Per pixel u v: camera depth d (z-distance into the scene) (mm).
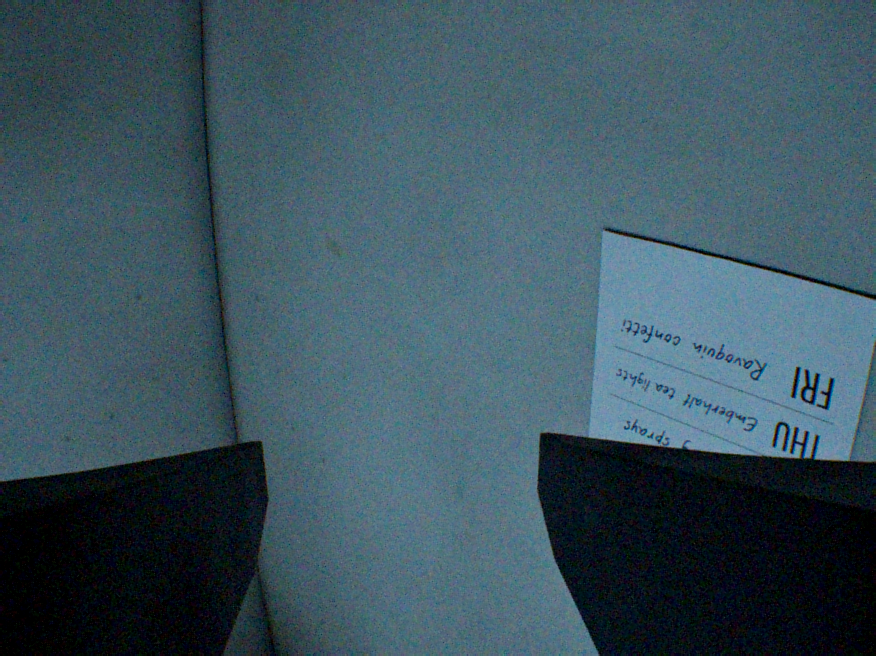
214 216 1059
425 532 802
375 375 806
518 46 541
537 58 529
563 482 95
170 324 1062
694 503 62
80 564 54
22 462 952
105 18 872
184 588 74
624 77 475
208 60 972
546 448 105
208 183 1044
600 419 562
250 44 866
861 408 390
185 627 74
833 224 384
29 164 864
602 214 519
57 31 834
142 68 930
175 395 1096
